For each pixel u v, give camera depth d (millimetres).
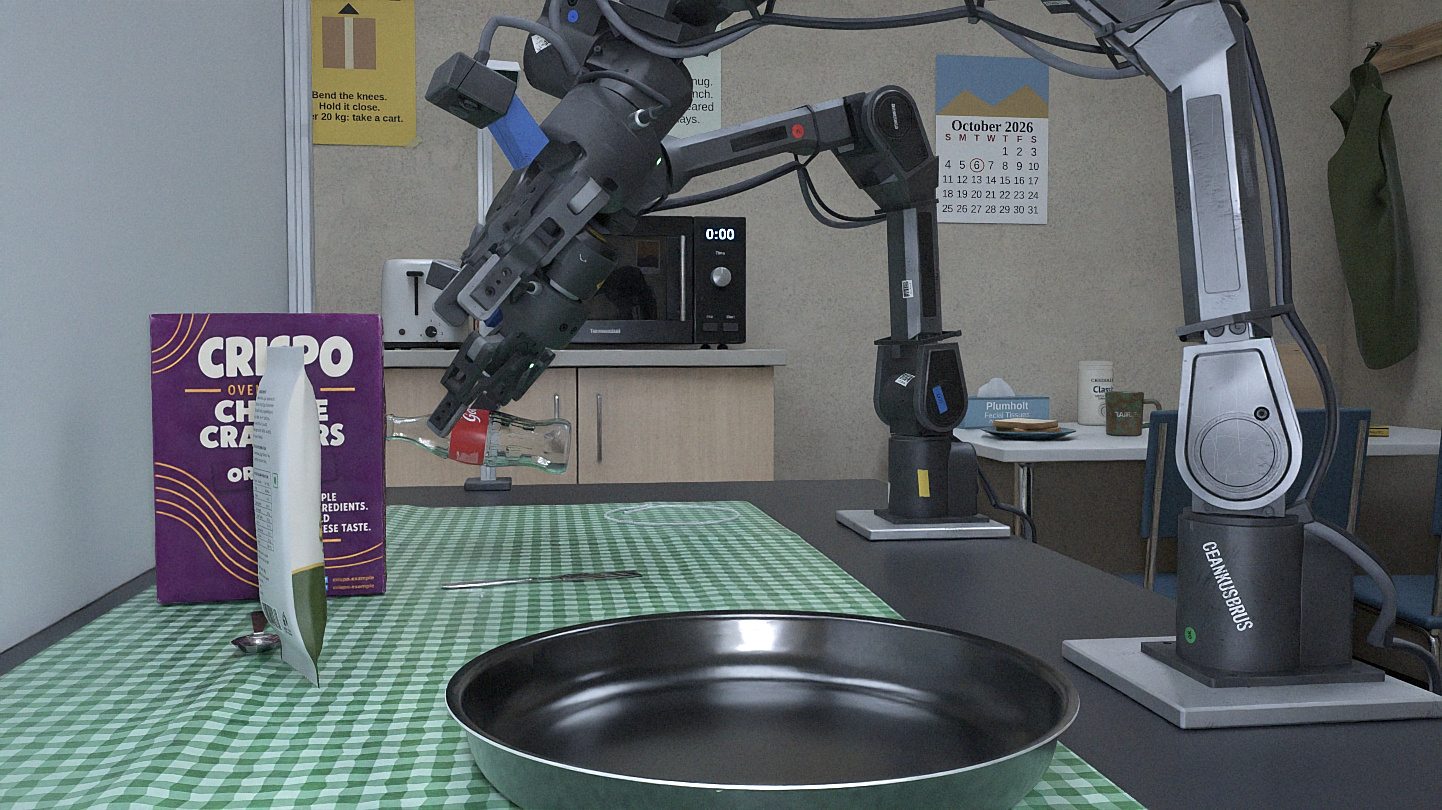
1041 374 3156
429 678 696
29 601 799
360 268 2879
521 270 740
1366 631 3206
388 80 2867
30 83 806
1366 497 3202
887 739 580
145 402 1031
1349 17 3244
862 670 667
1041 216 3133
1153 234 3186
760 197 3020
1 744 581
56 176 848
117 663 730
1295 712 610
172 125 1111
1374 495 3171
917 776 426
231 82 1320
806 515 1370
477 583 958
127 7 994
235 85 1337
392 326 2540
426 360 2350
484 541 1175
